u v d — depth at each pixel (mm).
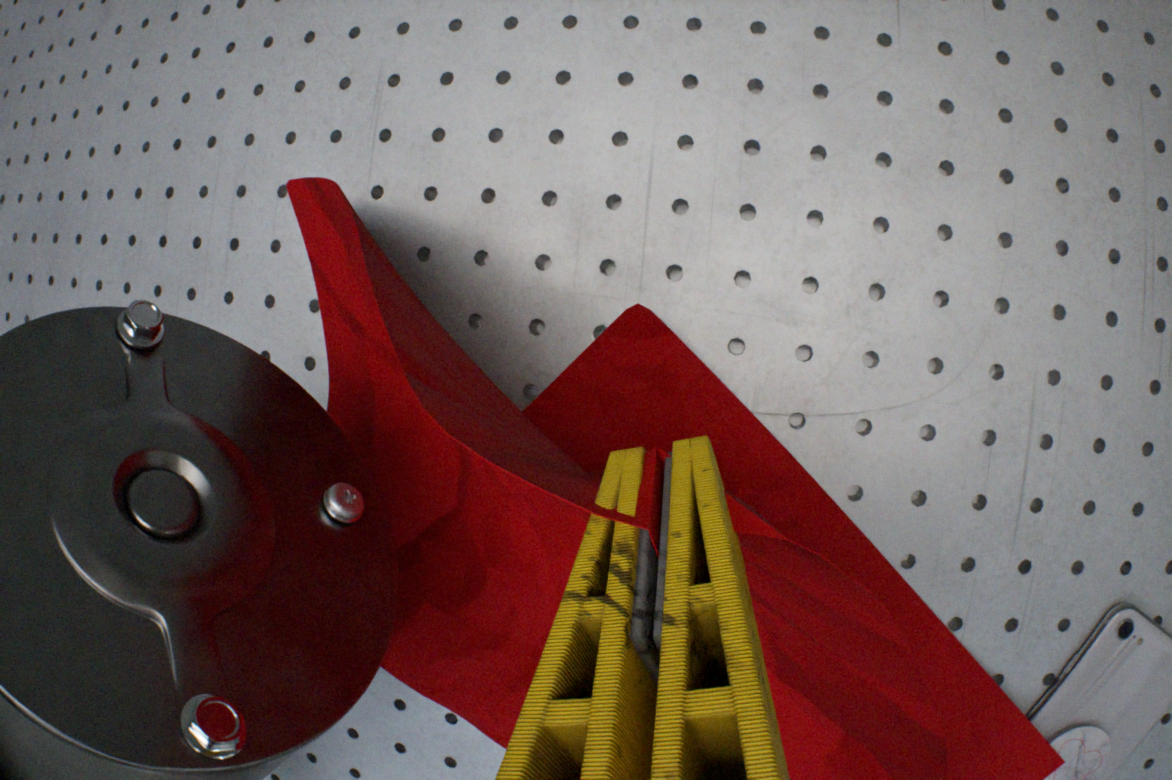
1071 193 251
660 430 279
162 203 333
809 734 176
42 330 160
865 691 140
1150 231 243
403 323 132
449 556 267
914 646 261
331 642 162
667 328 269
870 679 132
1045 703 243
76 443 145
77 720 106
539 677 59
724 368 279
